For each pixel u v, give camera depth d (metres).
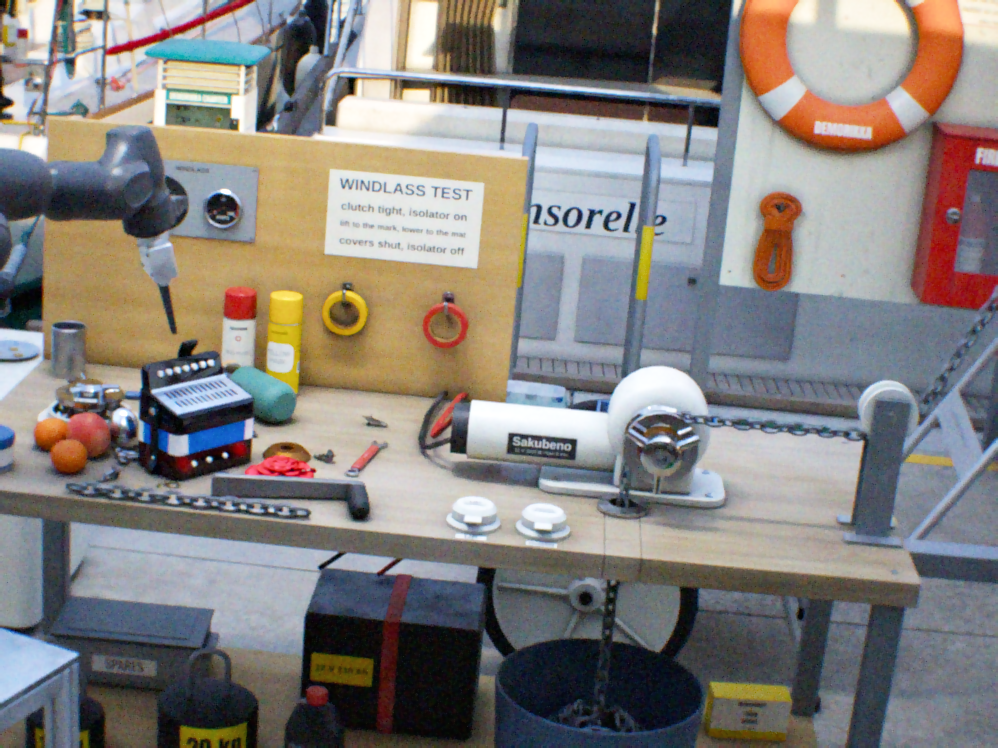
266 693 3.636
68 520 2.972
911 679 4.437
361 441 3.349
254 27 12.383
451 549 2.944
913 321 7.260
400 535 2.942
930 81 5.755
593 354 7.330
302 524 2.947
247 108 5.818
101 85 8.744
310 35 12.636
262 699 3.609
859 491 3.121
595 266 7.208
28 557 4.165
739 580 2.929
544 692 3.404
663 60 9.826
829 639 4.632
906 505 5.638
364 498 2.981
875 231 6.013
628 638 4.164
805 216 6.013
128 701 3.545
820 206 6.000
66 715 2.727
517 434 3.161
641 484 3.167
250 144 3.500
